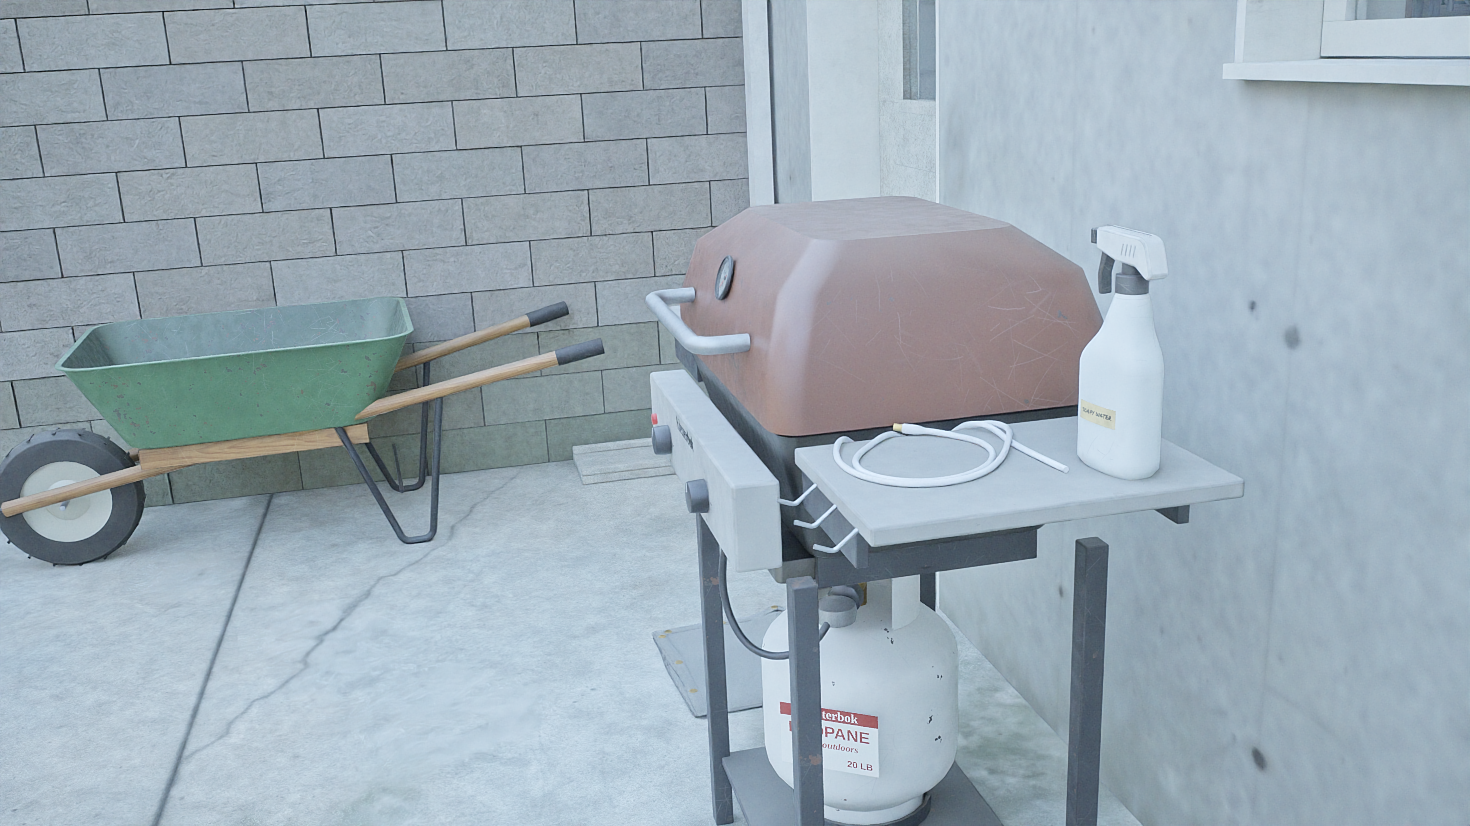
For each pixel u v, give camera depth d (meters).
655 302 1.782
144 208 3.805
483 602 3.213
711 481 1.592
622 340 4.248
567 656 2.904
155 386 3.268
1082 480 1.303
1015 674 2.653
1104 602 1.610
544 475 4.166
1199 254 1.843
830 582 1.611
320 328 3.911
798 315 1.455
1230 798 1.909
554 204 4.079
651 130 4.086
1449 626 1.434
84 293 3.830
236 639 3.065
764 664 1.960
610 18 3.970
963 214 1.695
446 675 2.840
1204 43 1.775
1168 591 2.024
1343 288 1.550
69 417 3.912
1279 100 1.630
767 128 4.037
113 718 2.711
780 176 4.067
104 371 3.200
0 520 3.470
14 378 3.844
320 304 3.922
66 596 3.364
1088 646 1.622
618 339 4.244
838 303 1.460
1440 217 1.384
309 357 3.349
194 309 3.914
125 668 2.939
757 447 1.678
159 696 2.799
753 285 1.583
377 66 3.852
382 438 4.146
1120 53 1.995
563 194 4.078
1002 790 2.309
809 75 3.642
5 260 3.752
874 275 1.486
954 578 2.940
